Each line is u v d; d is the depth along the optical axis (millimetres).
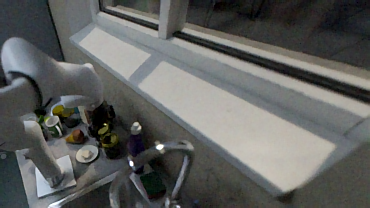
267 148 349
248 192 397
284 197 331
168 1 505
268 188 330
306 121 343
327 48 1541
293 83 351
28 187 953
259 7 1878
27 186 960
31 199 904
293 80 354
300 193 303
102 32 847
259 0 2117
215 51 469
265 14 1394
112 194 424
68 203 812
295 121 351
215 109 431
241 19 2096
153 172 670
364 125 287
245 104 407
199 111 446
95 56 773
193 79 500
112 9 838
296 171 314
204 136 414
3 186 2445
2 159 2753
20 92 356
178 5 513
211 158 452
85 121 985
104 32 839
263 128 368
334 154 304
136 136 589
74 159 912
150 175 670
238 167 368
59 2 925
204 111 440
